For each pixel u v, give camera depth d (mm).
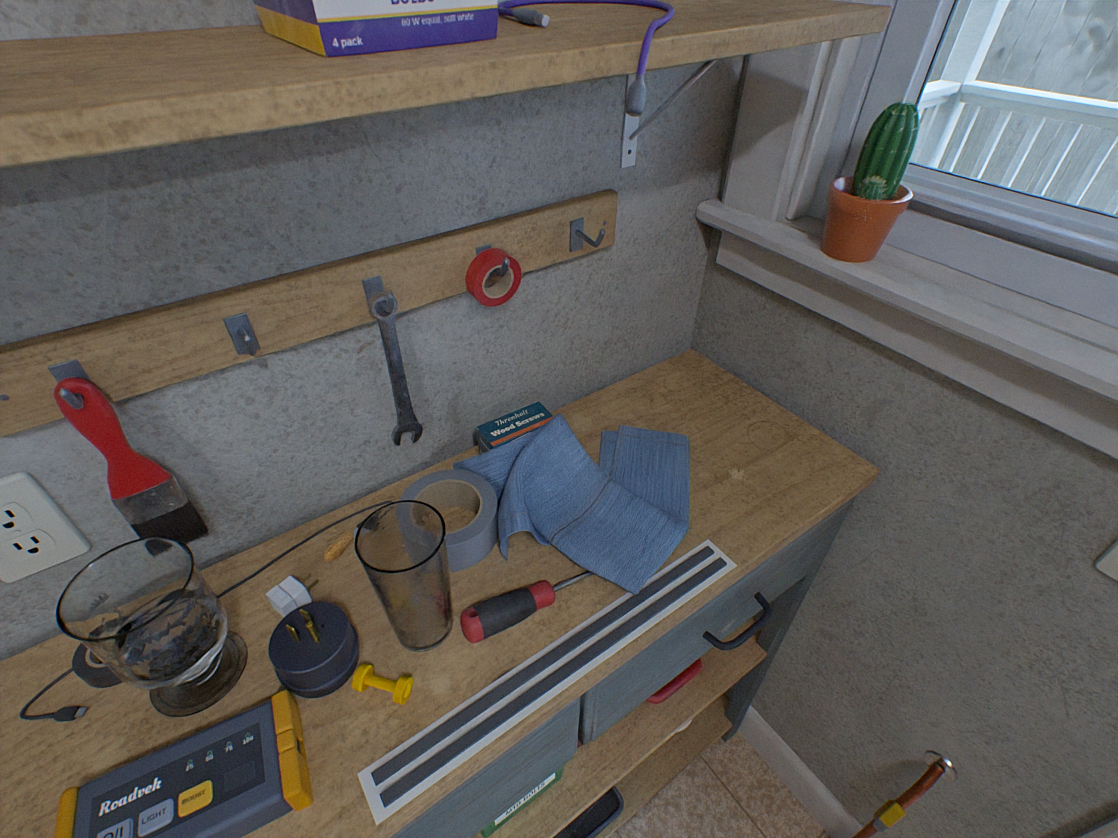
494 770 549
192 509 595
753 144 755
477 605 592
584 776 925
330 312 583
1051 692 722
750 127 748
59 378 478
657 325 938
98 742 523
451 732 522
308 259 560
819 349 808
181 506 580
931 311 623
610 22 455
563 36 405
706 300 951
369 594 633
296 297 555
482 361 760
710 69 718
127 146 267
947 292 632
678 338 992
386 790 487
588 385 918
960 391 674
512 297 731
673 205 809
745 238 787
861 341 752
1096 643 658
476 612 585
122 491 537
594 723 656
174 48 363
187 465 603
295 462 677
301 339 581
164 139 273
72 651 587
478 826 609
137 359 505
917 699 901
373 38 350
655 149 736
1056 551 655
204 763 476
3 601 572
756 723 1292
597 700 618
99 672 548
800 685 1130
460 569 654
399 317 652
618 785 1196
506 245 662
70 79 294
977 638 776
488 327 735
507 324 751
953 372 656
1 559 544
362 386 674
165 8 412
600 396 893
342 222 560
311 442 675
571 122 645
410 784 490
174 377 531
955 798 914
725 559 665
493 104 583
